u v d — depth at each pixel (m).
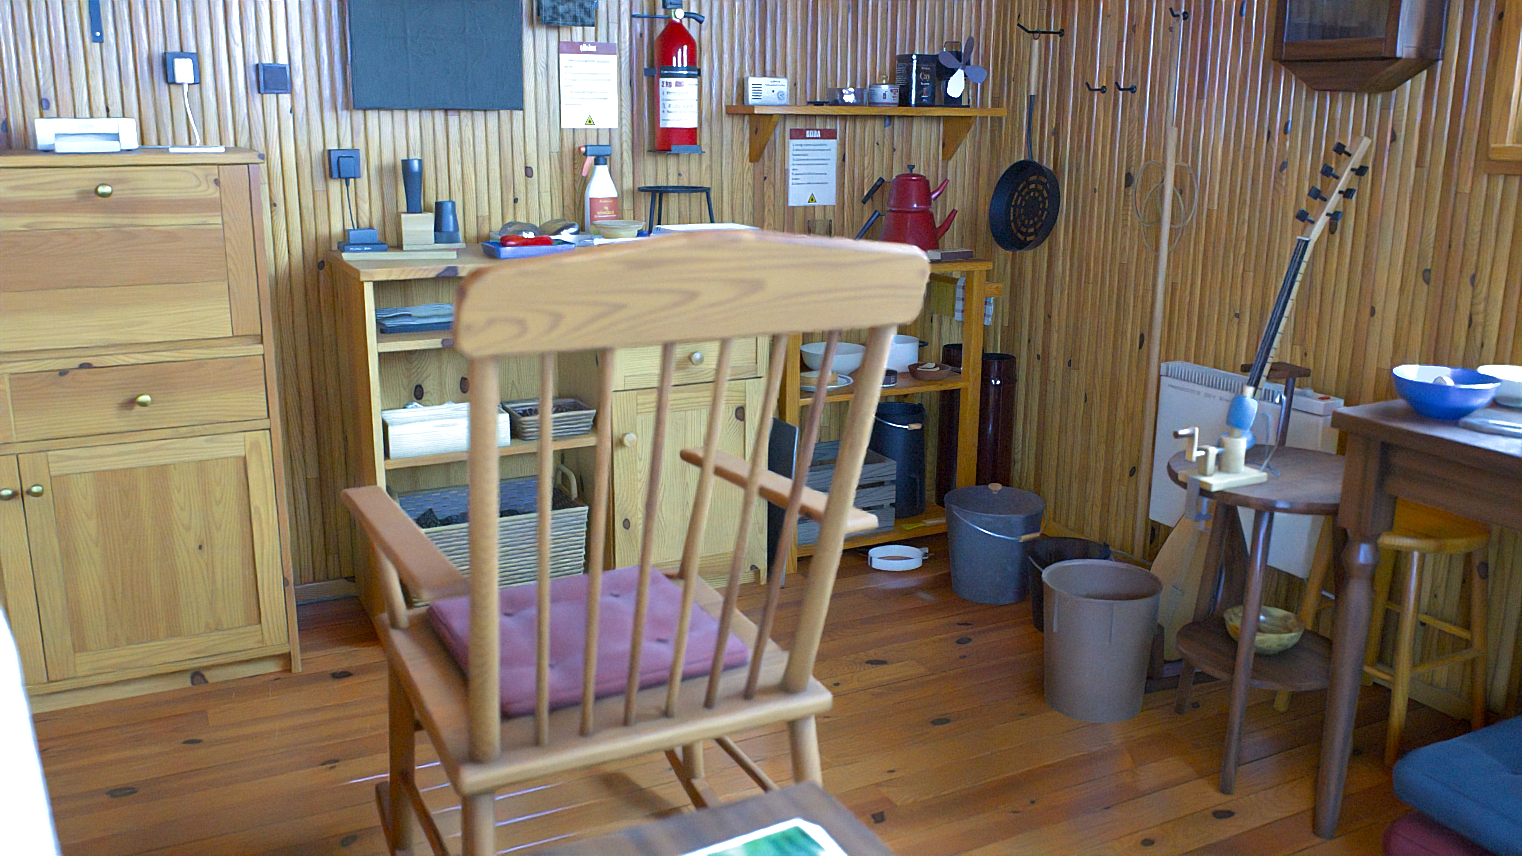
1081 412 3.526
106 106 2.728
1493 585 2.492
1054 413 3.627
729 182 3.440
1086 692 2.542
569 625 1.822
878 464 3.465
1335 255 2.742
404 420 2.926
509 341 1.258
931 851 2.106
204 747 2.420
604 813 2.211
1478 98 2.416
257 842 2.108
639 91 3.269
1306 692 2.696
